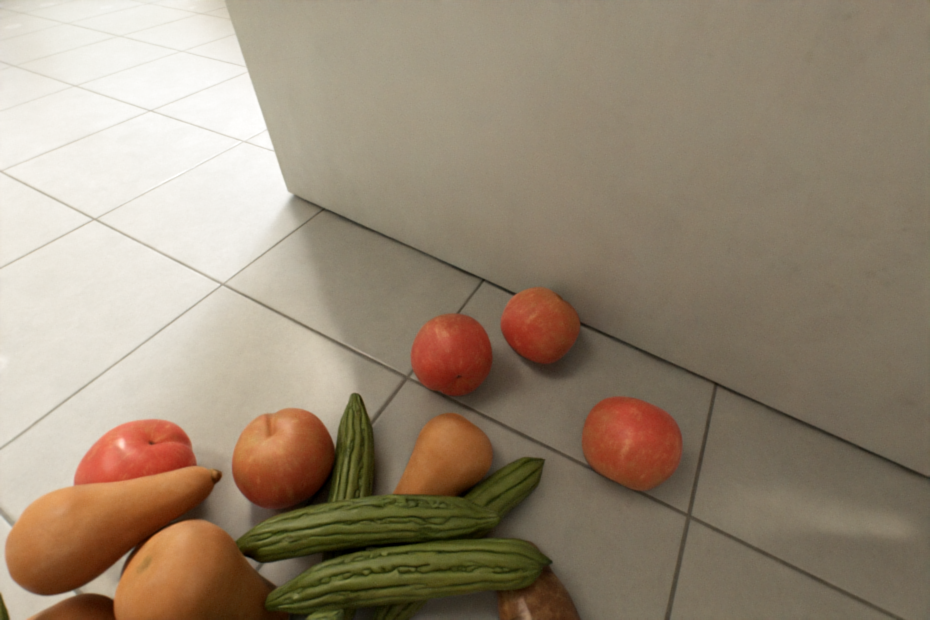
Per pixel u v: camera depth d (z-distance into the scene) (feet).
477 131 1.432
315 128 1.885
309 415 1.237
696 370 1.537
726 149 1.057
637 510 1.255
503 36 1.190
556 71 1.170
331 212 2.265
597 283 1.547
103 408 1.476
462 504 1.069
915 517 1.236
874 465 1.343
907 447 1.268
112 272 1.947
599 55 1.086
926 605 1.087
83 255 2.028
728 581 1.130
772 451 1.376
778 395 1.409
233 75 3.616
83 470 1.078
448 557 0.973
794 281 1.159
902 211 0.939
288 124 1.975
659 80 1.047
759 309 1.264
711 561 1.163
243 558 0.962
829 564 1.156
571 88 1.176
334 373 1.581
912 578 1.130
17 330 1.712
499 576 0.945
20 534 0.852
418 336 1.410
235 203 2.323
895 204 0.938
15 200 2.341
